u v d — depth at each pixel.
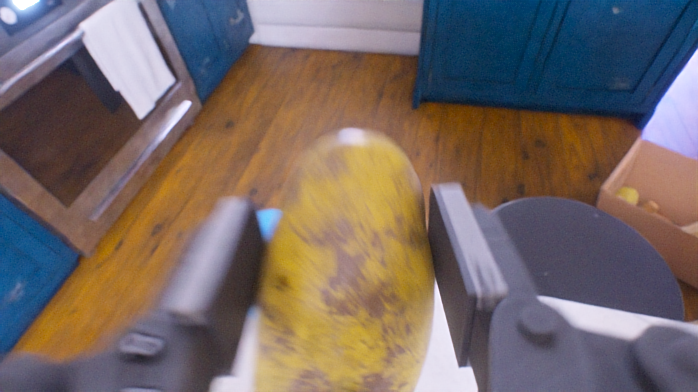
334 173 0.089
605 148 1.673
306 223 0.087
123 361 0.057
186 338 0.065
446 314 0.084
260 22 2.364
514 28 1.529
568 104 1.722
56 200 1.241
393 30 2.193
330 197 0.086
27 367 0.057
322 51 2.364
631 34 1.447
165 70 1.541
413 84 2.077
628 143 1.683
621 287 0.604
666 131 1.713
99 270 1.447
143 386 0.053
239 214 0.088
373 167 0.089
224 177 1.719
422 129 1.836
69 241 1.322
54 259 1.296
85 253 1.389
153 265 1.445
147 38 1.428
